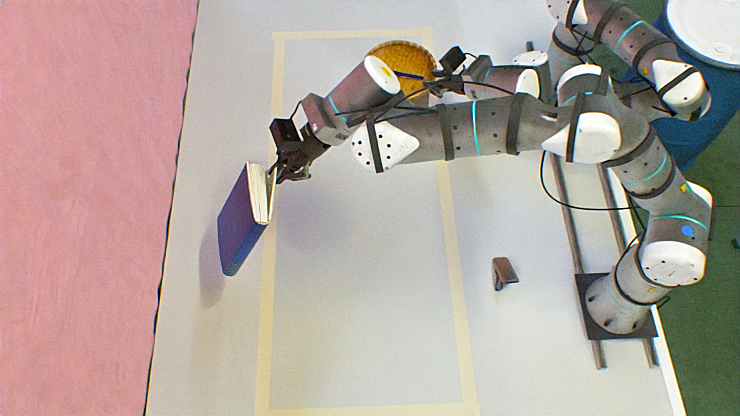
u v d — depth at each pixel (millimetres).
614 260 1723
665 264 1260
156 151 1705
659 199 1238
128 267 1456
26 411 987
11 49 978
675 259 1239
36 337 1031
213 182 1850
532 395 1543
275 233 1766
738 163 2864
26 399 990
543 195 1826
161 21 1781
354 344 1608
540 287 1684
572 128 1061
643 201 1259
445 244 1748
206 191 1835
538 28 2157
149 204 1631
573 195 1826
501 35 2140
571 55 1847
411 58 2052
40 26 1074
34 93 1044
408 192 1832
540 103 1105
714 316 2501
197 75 2055
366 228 1774
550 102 1709
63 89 1158
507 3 2217
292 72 2060
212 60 2087
